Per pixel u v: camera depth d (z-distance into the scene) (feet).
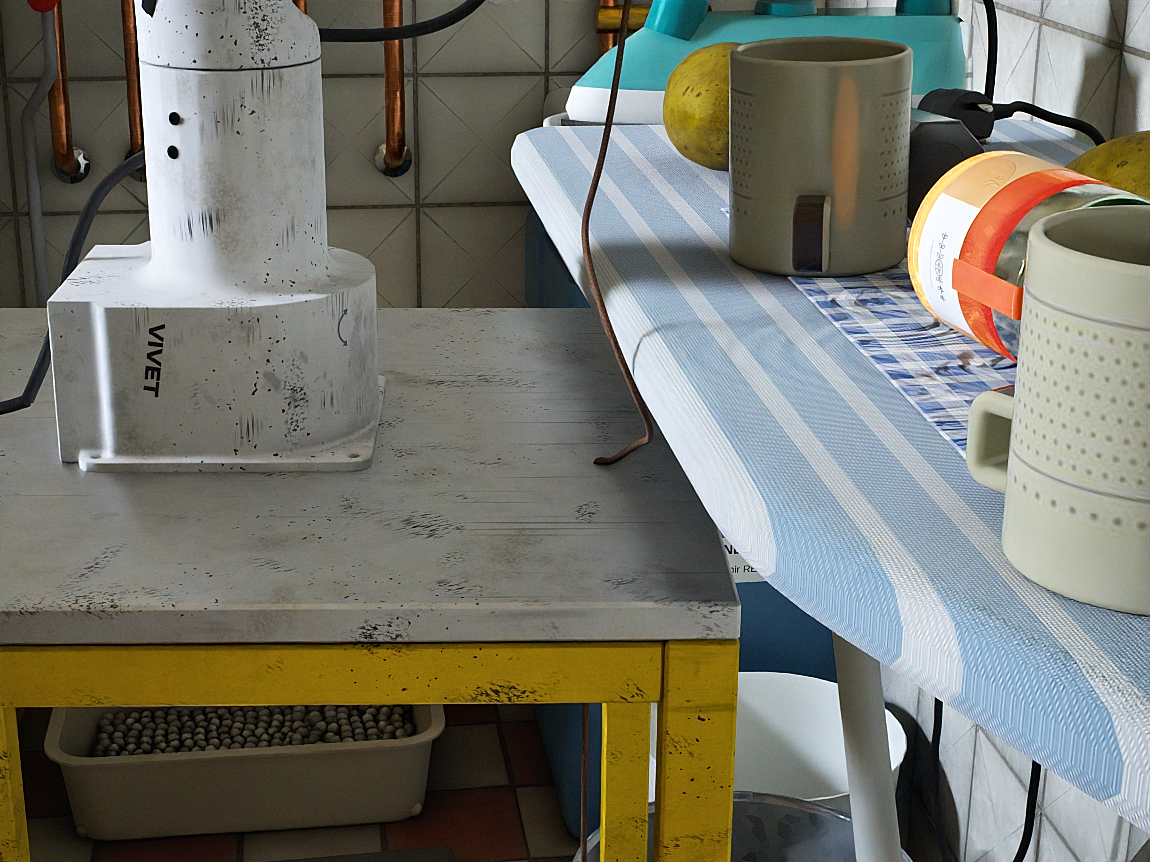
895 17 4.150
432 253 7.270
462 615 2.326
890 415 2.190
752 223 2.786
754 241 2.791
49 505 2.619
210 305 2.686
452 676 2.358
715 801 2.426
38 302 6.993
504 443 2.879
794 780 6.241
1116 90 4.336
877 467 2.025
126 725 7.323
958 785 5.590
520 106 7.132
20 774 3.886
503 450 2.849
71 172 6.886
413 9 6.961
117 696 2.351
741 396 2.251
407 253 7.257
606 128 2.693
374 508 2.620
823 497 1.939
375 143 7.099
